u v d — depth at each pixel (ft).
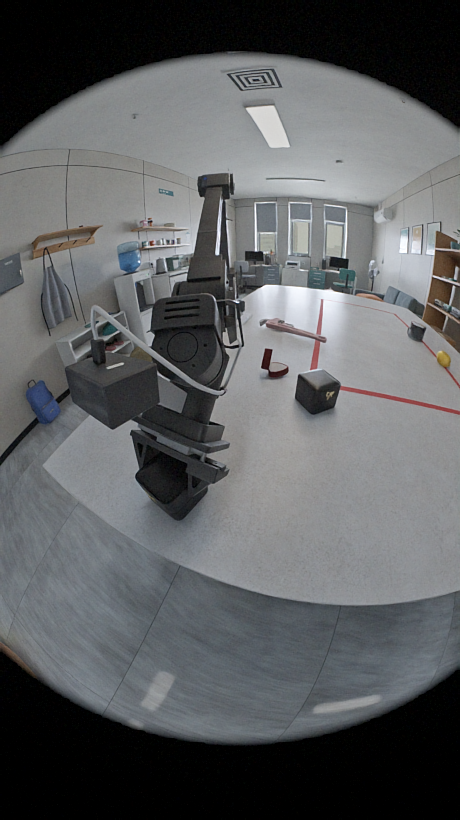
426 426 1.121
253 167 7.420
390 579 0.491
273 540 0.717
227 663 1.228
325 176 7.528
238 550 0.690
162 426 0.716
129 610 1.764
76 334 5.312
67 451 1.052
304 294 4.350
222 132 3.625
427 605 1.266
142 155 4.370
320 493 0.868
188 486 0.715
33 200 2.092
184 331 0.556
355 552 0.627
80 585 1.869
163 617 1.779
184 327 0.557
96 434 1.179
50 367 5.215
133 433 0.828
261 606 1.997
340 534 0.702
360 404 1.340
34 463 3.724
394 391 1.445
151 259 8.534
